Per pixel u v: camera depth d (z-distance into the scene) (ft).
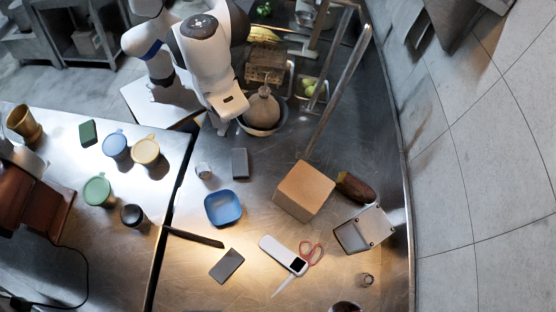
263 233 2.299
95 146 2.423
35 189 1.632
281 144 2.826
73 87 6.039
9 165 1.317
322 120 2.216
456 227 1.522
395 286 1.937
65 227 1.924
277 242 2.195
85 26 5.667
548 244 0.762
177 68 3.853
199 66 1.326
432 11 1.562
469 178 1.494
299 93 3.263
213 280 2.006
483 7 1.351
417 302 1.688
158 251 2.089
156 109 3.384
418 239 1.943
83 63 6.576
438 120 1.966
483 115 1.421
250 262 2.143
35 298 1.314
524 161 1.031
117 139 2.299
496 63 1.291
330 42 4.040
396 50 2.924
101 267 1.840
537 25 0.893
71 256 1.807
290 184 2.208
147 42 2.488
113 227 2.053
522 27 1.018
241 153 2.595
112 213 2.116
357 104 3.358
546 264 0.737
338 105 3.282
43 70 6.201
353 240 2.106
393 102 2.793
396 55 2.915
